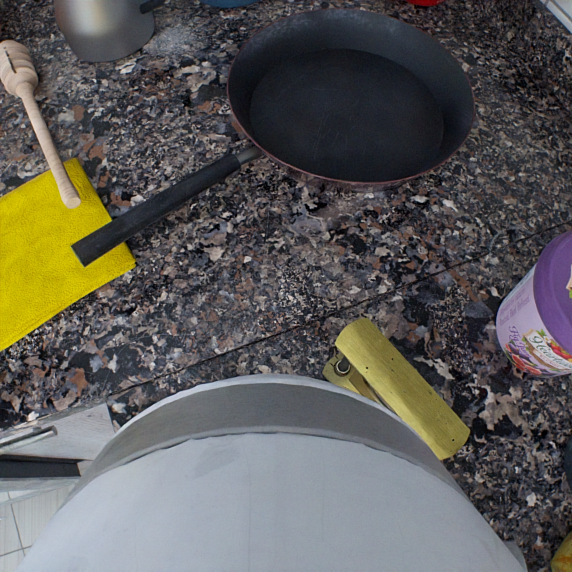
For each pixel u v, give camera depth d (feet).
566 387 1.325
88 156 1.625
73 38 1.681
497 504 1.206
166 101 1.717
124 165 1.609
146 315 1.408
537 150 1.650
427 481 0.181
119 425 1.288
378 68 1.769
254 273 1.459
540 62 1.757
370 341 1.030
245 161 1.434
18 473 2.282
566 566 1.011
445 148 1.568
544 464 1.243
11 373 1.337
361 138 1.636
